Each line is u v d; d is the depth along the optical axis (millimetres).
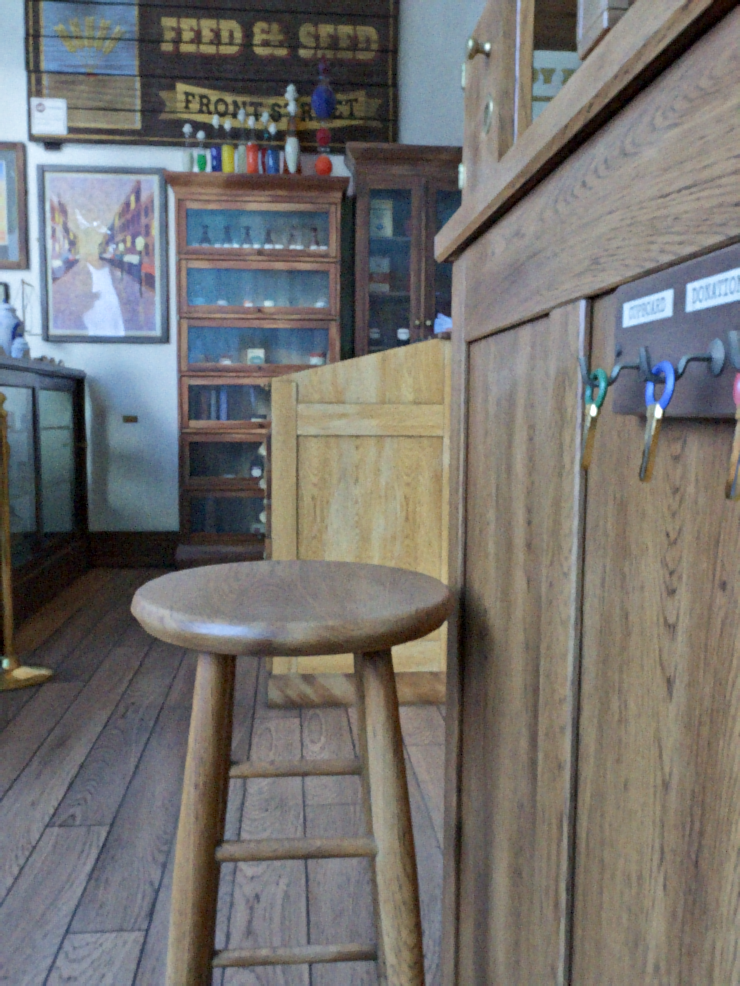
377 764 805
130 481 4771
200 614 756
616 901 528
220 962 1024
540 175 650
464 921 987
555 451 621
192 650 3171
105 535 4771
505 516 797
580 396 572
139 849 1743
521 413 742
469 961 960
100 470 4751
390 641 760
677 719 444
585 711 582
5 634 2797
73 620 3602
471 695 948
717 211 386
